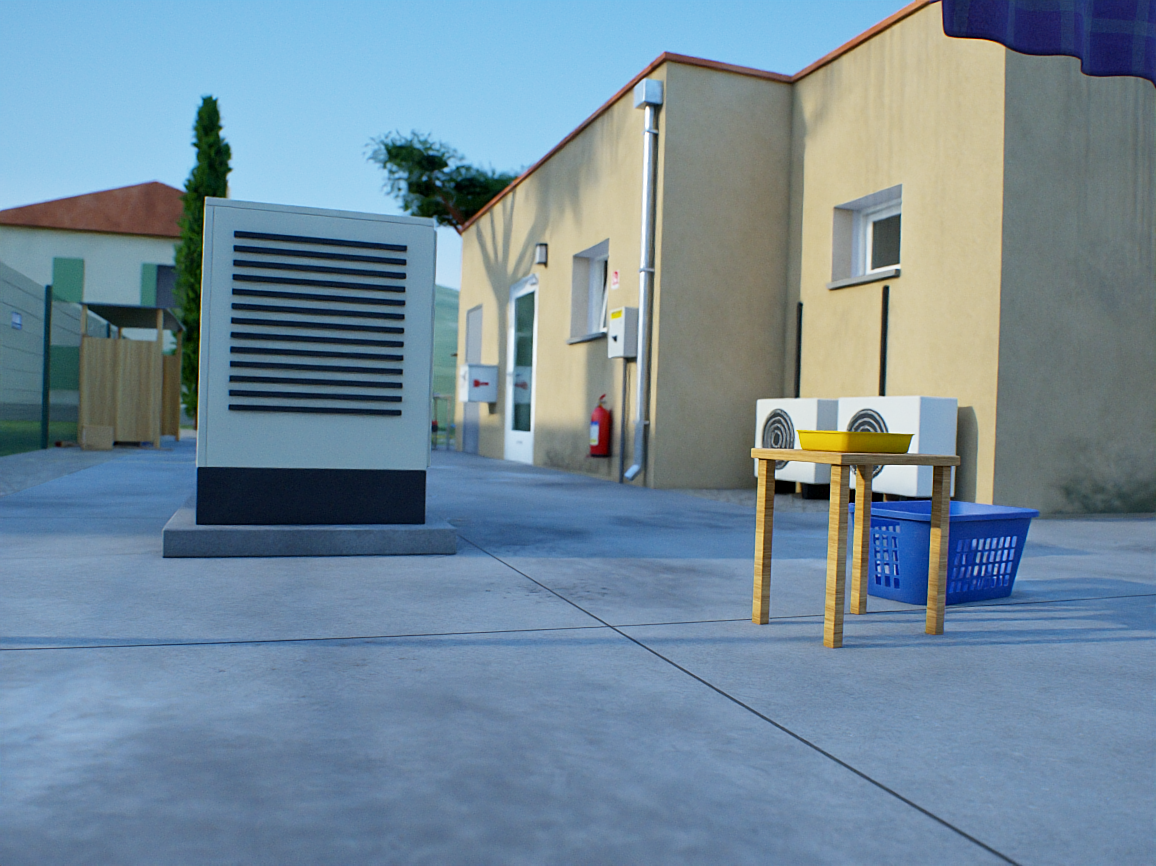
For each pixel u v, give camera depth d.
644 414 7.143
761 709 1.582
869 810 1.162
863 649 2.040
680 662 1.887
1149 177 5.655
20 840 0.985
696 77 7.081
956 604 2.610
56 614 2.092
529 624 2.198
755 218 7.293
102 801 1.101
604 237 8.167
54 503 4.478
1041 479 5.403
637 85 7.119
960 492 5.520
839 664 1.903
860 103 6.525
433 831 1.068
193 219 21.579
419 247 3.314
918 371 5.904
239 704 1.507
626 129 7.734
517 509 5.044
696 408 7.165
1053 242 5.384
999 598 2.722
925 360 5.843
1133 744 1.425
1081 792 1.227
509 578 2.831
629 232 7.621
